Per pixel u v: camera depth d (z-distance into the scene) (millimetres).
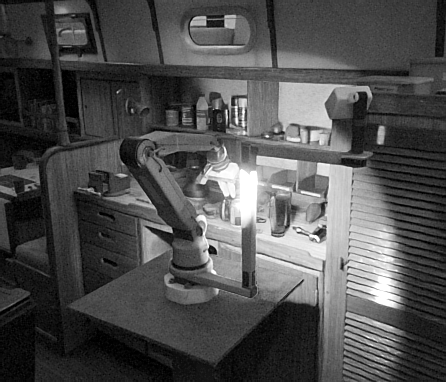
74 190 2664
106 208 2533
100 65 3008
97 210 2575
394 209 1589
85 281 2784
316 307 1865
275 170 2798
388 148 1567
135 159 1286
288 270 1898
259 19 2250
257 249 1966
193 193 2407
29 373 2485
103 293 1622
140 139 1299
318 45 2121
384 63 1979
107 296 1603
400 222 1594
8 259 2993
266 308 1519
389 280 1660
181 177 2762
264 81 2352
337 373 1862
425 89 1557
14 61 3565
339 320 1806
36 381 2586
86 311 1518
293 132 2542
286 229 2094
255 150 1326
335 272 1772
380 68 1995
